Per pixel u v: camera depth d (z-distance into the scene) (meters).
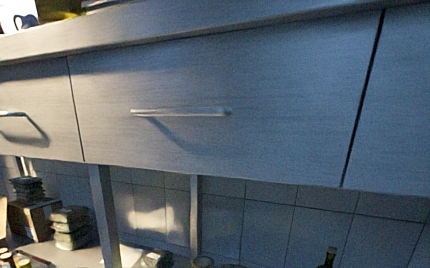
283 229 1.006
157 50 0.378
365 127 0.301
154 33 0.348
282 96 0.327
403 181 0.303
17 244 1.394
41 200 1.431
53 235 1.472
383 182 0.313
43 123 0.546
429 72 0.260
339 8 0.259
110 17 0.368
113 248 0.641
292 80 0.316
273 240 1.042
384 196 0.813
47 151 0.574
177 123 0.407
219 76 0.353
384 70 0.275
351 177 0.326
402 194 0.309
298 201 0.940
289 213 0.972
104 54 0.420
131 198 1.312
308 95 0.314
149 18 0.344
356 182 0.326
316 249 0.976
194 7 0.314
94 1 0.394
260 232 1.055
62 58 0.461
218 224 1.134
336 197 0.877
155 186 1.213
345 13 0.272
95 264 1.199
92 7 0.406
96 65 0.435
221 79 0.353
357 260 0.922
